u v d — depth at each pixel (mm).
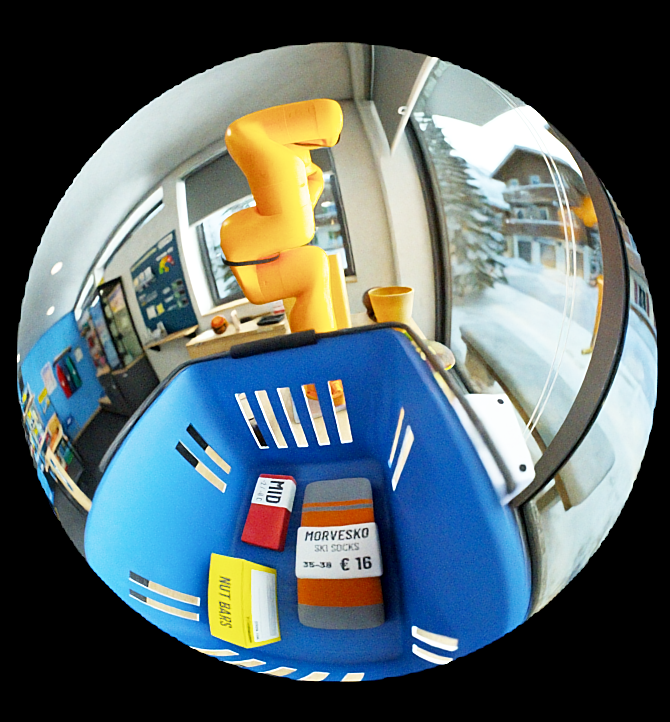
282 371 262
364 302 904
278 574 159
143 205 933
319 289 363
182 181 912
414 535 131
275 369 262
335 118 136
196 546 138
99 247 945
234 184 1008
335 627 75
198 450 228
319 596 115
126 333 1662
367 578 134
